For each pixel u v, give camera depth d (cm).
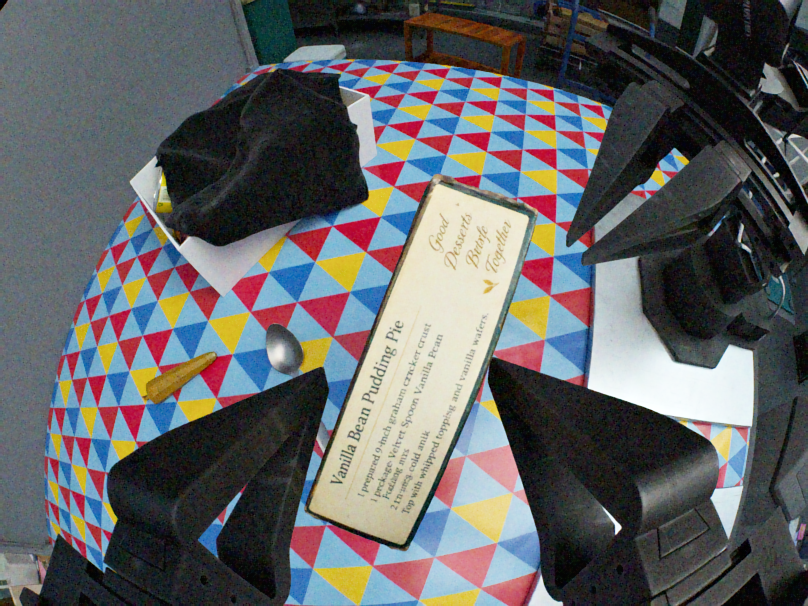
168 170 37.7
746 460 29.1
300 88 38.2
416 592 28.1
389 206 48.4
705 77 7.8
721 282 30.5
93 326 42.4
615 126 10.5
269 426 7.1
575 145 54.2
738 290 27.1
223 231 34.2
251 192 34.6
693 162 8.6
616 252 11.8
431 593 28.0
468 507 32.2
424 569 29.3
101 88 31.8
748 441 30.1
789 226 6.4
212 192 37.1
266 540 6.5
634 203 46.7
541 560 6.7
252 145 36.5
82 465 31.9
